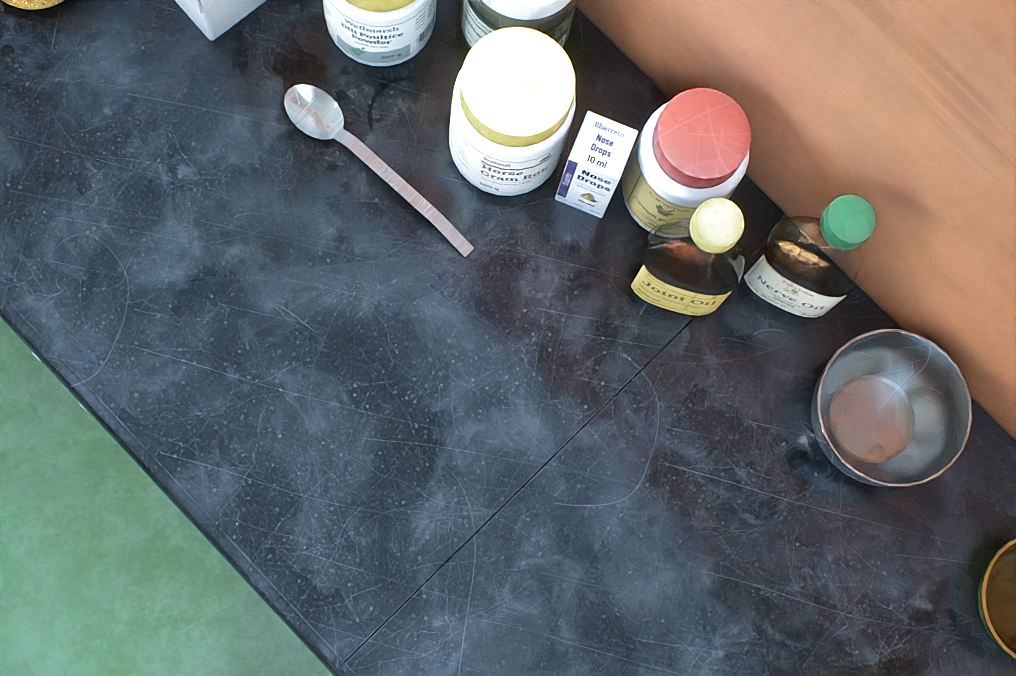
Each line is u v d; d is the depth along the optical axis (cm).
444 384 101.2
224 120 103.9
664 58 103.4
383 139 104.5
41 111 102.9
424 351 101.6
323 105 104.5
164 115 103.6
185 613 171.3
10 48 103.7
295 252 102.3
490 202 104.2
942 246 92.1
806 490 101.7
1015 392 98.8
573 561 99.4
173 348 100.3
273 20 105.8
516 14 96.4
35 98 103.1
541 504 100.0
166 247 101.7
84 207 101.8
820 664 99.2
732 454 101.8
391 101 105.2
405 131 104.8
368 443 100.0
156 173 102.7
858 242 89.1
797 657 99.2
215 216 102.4
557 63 94.6
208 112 103.9
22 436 174.1
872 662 99.5
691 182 94.8
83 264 101.0
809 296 98.2
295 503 98.7
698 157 93.8
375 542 98.6
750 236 105.3
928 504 102.2
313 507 98.8
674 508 100.7
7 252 100.7
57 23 104.4
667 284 96.8
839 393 103.3
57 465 173.7
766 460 101.9
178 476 98.5
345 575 98.0
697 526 100.5
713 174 93.6
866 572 100.8
